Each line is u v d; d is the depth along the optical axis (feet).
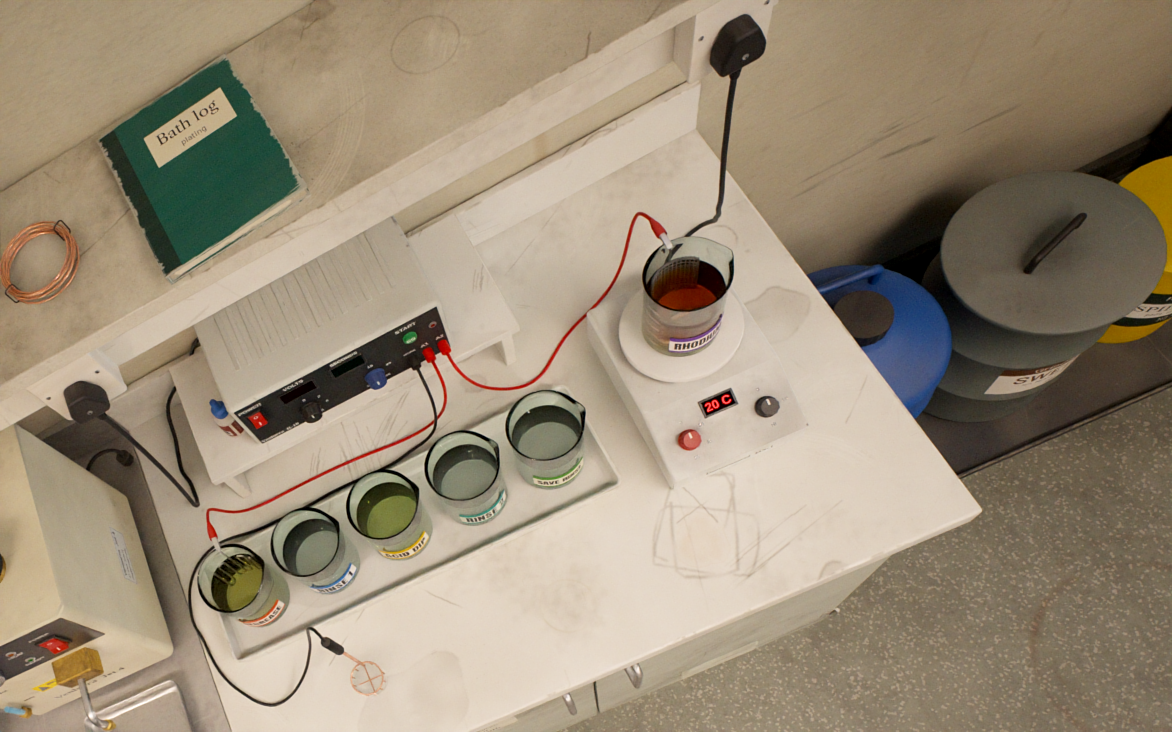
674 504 3.745
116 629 3.748
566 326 4.110
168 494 4.548
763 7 2.748
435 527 4.034
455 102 2.686
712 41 2.800
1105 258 4.800
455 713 3.801
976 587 5.834
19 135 3.049
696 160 4.126
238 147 2.848
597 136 3.994
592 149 4.040
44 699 4.179
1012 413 5.934
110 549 4.048
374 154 2.729
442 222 4.091
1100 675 5.502
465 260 4.000
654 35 2.599
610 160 4.151
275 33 2.988
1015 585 5.769
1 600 3.455
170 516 4.509
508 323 3.852
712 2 2.565
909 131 4.919
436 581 3.982
